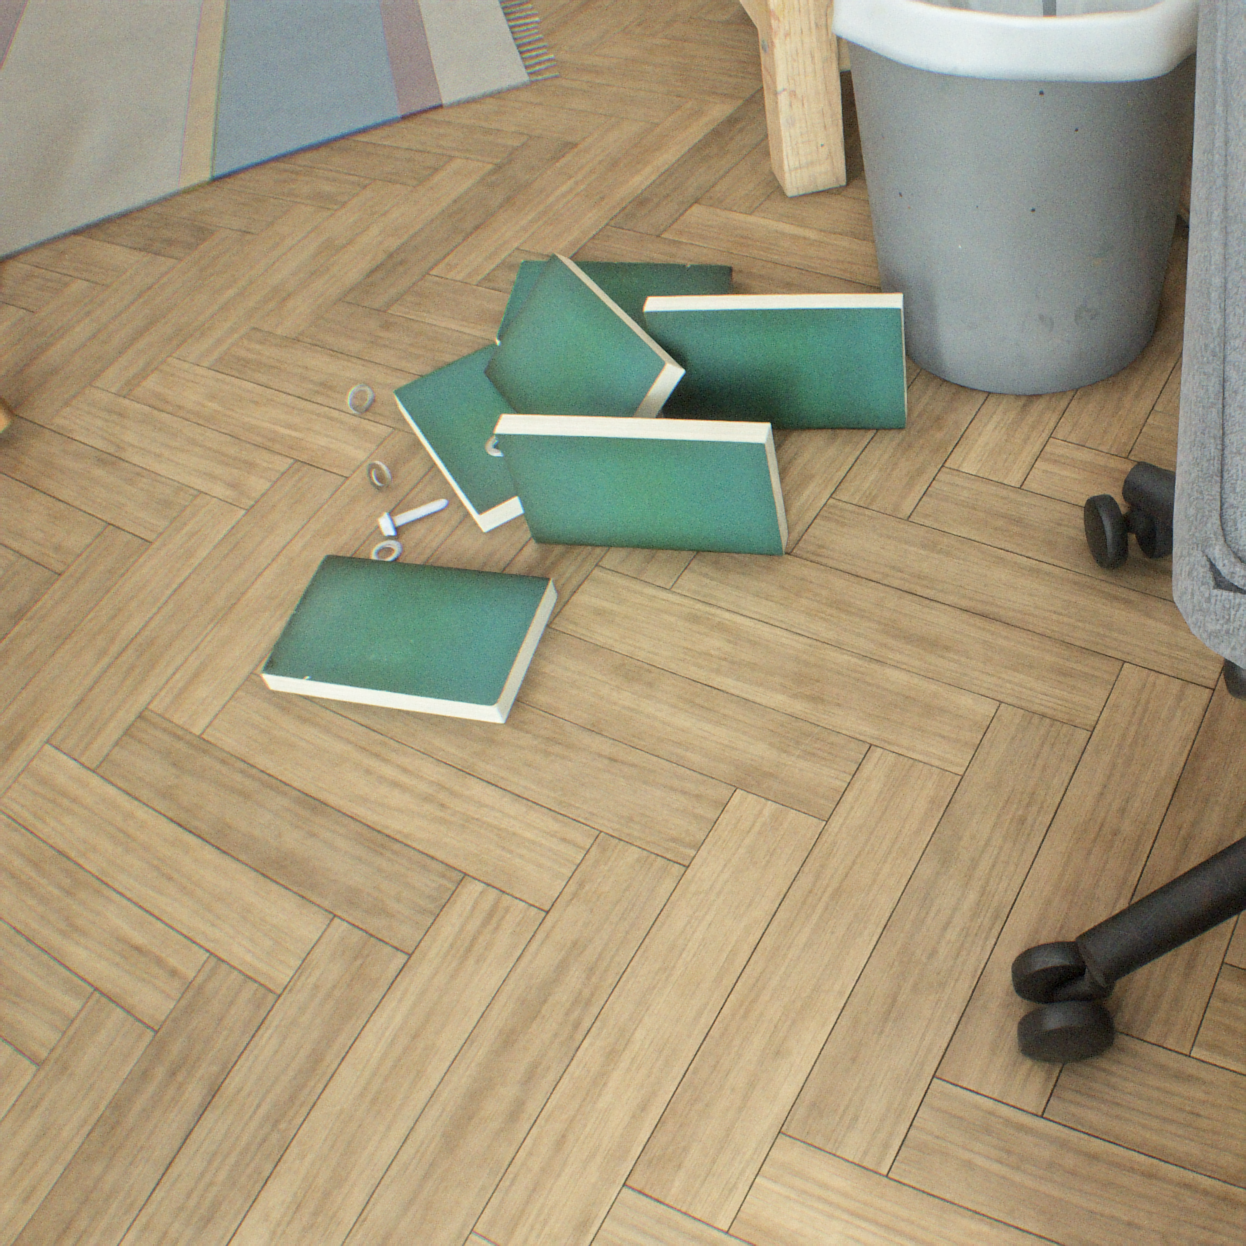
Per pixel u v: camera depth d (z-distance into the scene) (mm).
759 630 867
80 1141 606
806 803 784
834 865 758
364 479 947
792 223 1170
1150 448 991
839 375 953
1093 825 782
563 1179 629
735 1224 621
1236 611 351
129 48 1476
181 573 880
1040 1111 669
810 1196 633
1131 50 782
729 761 800
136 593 866
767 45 1095
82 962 677
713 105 1314
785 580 895
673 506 872
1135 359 1058
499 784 781
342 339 1057
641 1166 637
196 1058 648
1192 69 856
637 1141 646
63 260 1152
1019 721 828
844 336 928
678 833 766
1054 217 888
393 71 1374
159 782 764
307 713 807
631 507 874
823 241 1152
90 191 1229
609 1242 610
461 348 1048
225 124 1311
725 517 878
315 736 795
